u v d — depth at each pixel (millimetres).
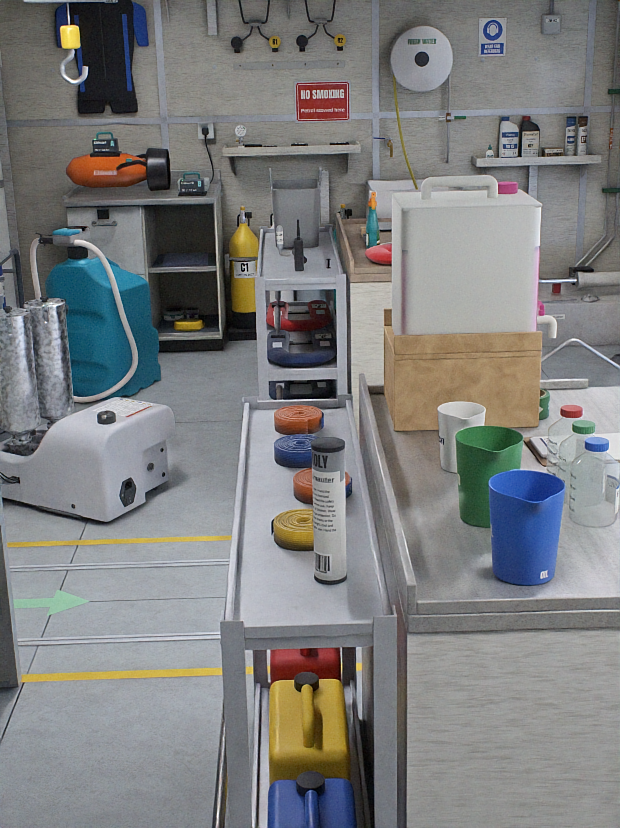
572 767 1811
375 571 1915
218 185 6493
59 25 6416
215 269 6381
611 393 2719
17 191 6738
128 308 5640
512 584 1807
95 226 6235
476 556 1904
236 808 1815
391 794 1814
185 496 4502
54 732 3008
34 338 4480
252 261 6676
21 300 5584
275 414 2611
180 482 4643
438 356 2448
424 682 1759
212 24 6432
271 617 1785
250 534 2079
